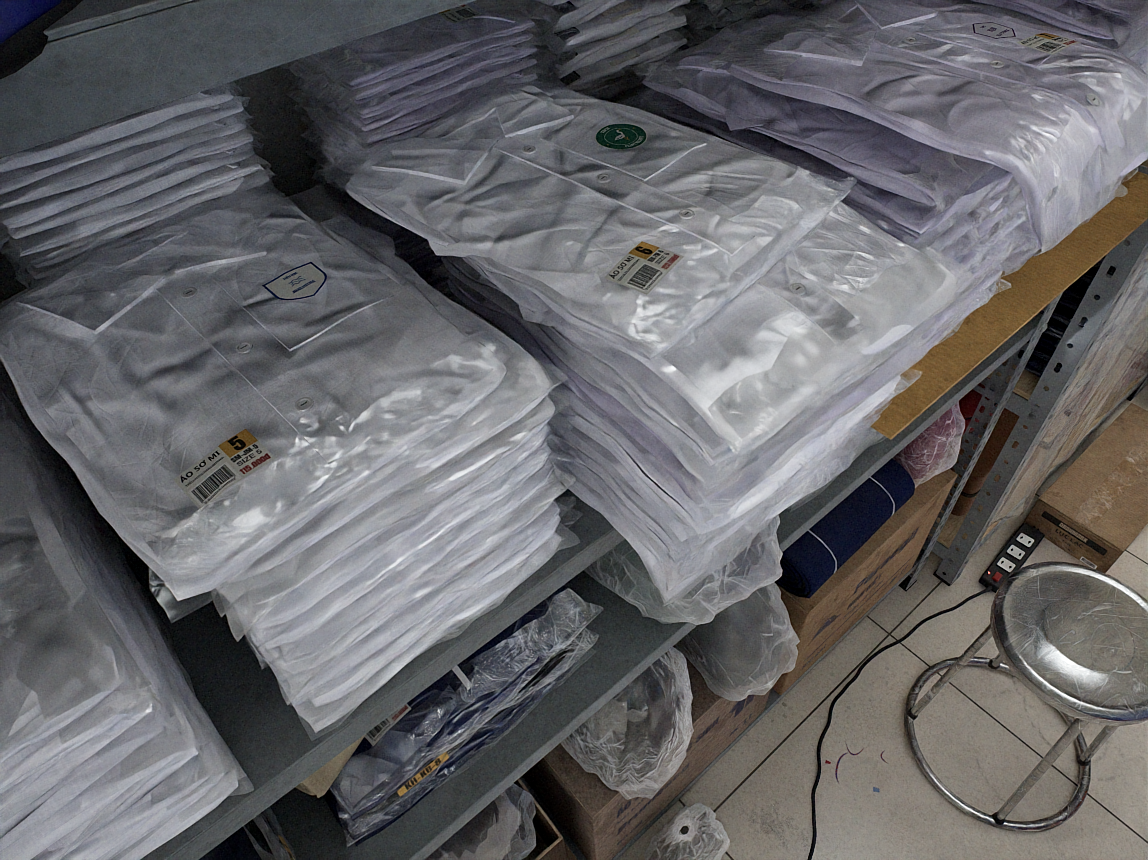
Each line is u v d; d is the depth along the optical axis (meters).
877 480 1.385
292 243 0.586
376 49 0.682
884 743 1.610
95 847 0.461
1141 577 1.844
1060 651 1.259
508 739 0.845
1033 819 1.504
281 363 0.496
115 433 0.465
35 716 0.393
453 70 0.704
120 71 0.252
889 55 0.658
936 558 1.898
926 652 1.738
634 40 0.907
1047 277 0.859
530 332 0.614
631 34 0.900
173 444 0.453
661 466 0.554
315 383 0.486
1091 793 1.532
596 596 0.958
